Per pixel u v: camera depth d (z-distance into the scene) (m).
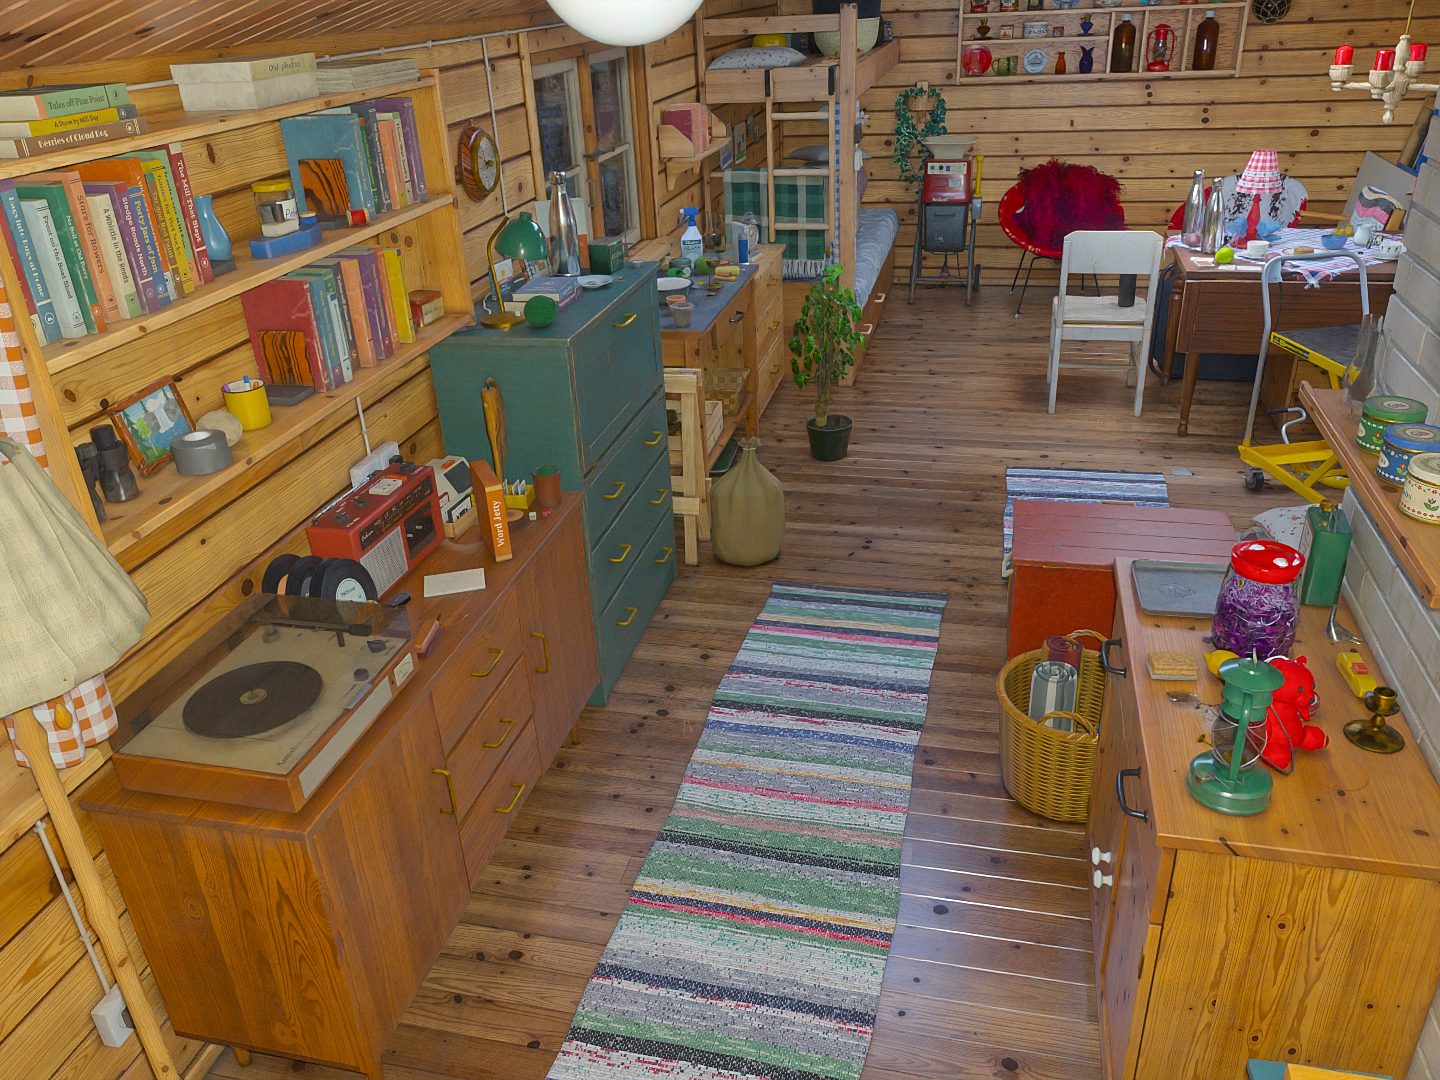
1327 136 6.490
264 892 1.858
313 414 2.091
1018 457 4.784
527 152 3.486
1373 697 1.716
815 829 2.771
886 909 2.526
